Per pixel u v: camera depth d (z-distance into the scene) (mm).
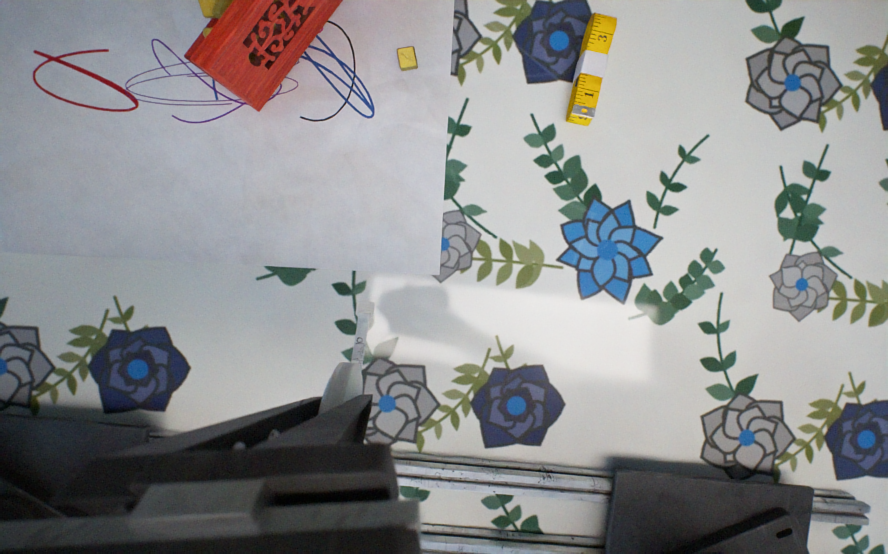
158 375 313
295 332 316
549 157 321
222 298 313
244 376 315
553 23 318
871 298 334
